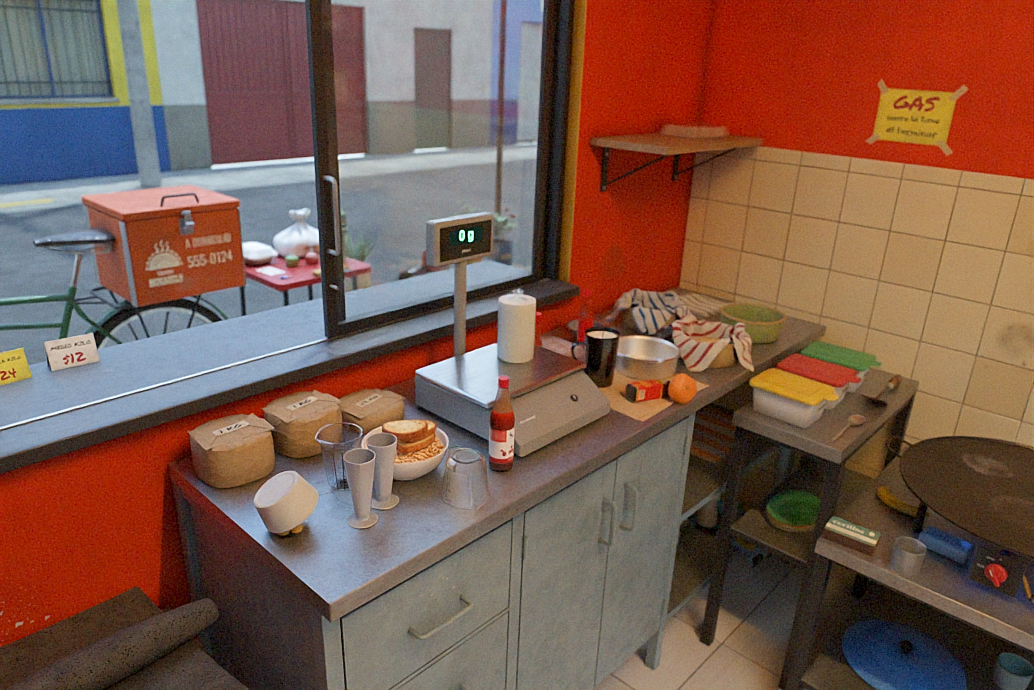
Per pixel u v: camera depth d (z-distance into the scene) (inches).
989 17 74.03
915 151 81.79
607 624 72.33
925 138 80.72
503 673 60.57
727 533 82.80
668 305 91.28
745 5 90.66
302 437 56.58
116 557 55.40
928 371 86.45
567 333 86.07
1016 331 79.20
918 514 70.96
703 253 103.06
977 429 84.28
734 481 80.48
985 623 61.04
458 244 64.19
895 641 79.90
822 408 74.78
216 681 44.12
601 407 64.74
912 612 86.38
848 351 85.35
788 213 93.44
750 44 91.44
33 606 51.77
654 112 90.71
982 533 62.07
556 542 60.83
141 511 55.89
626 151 88.69
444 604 51.97
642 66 86.38
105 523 54.05
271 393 61.55
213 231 112.97
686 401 68.67
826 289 92.43
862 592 97.69
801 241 93.10
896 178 83.79
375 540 48.15
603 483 63.92
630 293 91.82
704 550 94.94
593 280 91.07
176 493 56.28
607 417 66.18
